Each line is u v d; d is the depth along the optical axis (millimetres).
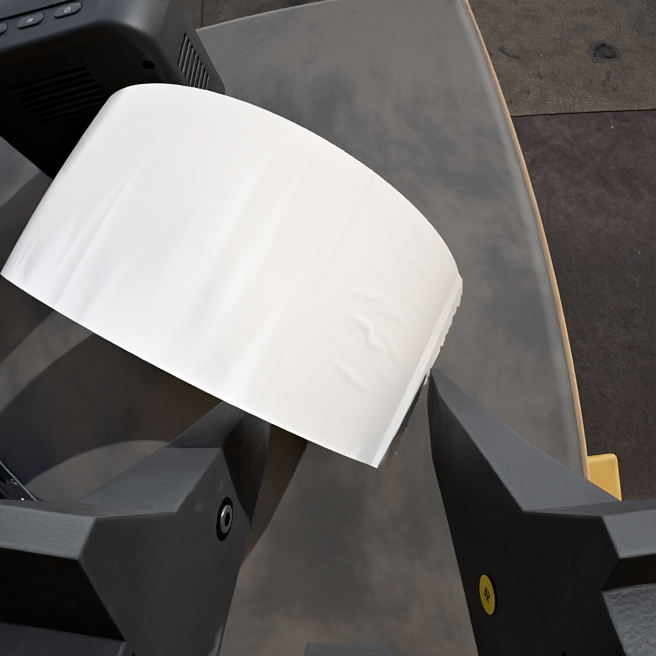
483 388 172
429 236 104
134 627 58
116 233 84
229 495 95
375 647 55
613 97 1006
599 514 52
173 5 152
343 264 92
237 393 85
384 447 114
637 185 946
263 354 86
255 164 87
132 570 59
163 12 146
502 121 198
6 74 144
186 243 84
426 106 204
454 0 219
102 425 191
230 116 88
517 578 72
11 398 201
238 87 222
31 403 199
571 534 56
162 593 67
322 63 219
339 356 94
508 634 74
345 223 91
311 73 218
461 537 99
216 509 88
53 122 172
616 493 198
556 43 1065
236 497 99
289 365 88
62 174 99
